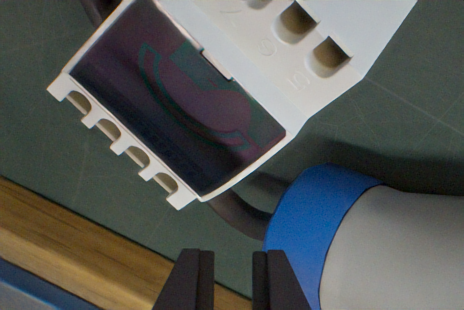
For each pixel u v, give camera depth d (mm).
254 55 231
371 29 228
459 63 273
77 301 399
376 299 278
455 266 264
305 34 222
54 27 332
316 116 310
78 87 254
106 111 254
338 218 287
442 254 268
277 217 293
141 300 385
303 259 290
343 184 295
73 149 374
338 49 233
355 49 223
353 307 285
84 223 399
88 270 387
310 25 227
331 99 230
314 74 228
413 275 270
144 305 385
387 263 276
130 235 398
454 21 264
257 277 138
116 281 386
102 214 396
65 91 269
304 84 231
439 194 311
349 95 298
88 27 325
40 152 384
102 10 303
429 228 275
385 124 300
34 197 401
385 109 296
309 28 225
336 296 288
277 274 137
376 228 282
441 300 264
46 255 390
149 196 375
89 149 370
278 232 292
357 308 284
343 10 225
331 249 286
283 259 142
